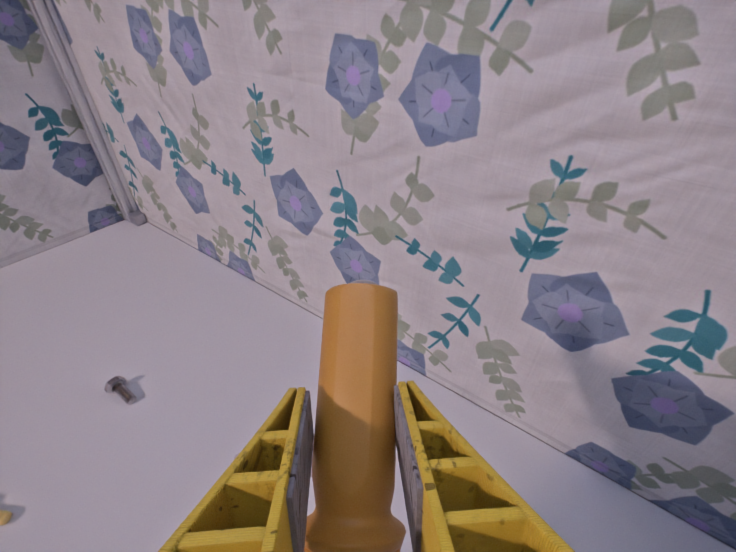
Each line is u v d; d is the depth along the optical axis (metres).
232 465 0.067
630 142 0.201
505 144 0.238
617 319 0.254
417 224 0.310
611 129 0.203
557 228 0.246
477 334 0.333
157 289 0.503
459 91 0.237
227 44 0.330
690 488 0.288
